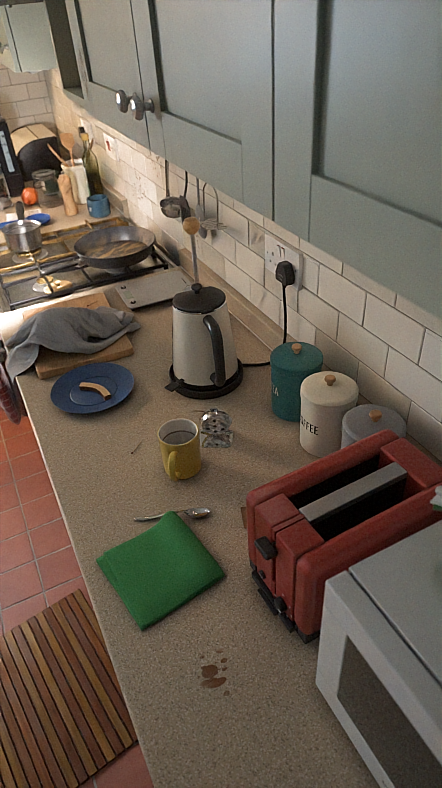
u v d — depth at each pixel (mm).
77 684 1656
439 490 572
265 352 1400
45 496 2285
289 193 571
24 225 2035
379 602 560
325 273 1113
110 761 1491
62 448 1163
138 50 816
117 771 1476
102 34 961
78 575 1970
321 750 686
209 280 1648
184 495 1036
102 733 1544
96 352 1412
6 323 1611
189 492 1041
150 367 1381
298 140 527
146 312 1607
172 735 711
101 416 1239
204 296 1188
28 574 1988
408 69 393
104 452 1144
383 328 1001
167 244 1965
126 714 1580
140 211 2133
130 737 1532
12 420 2069
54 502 2255
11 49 1811
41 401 1299
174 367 1279
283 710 726
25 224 2033
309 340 1261
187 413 1227
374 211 463
